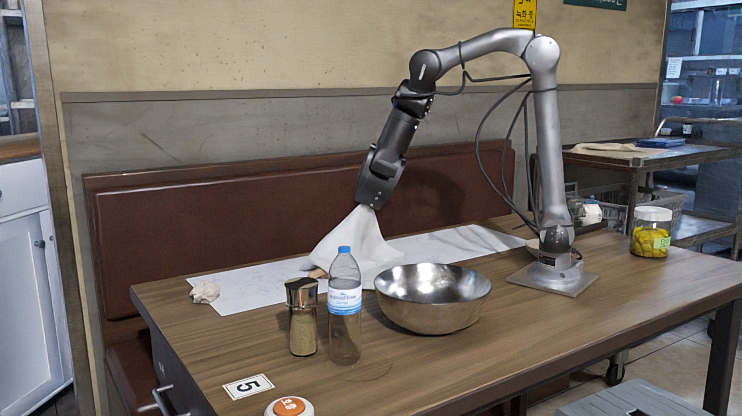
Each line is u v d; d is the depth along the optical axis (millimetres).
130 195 1453
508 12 2151
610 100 2577
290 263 1307
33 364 1843
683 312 1056
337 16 1773
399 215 1934
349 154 1825
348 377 811
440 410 746
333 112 1826
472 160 2068
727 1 5661
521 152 2328
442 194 2021
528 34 1105
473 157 2067
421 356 870
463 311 886
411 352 883
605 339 931
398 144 1182
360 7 1811
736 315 1264
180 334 951
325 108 1808
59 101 1410
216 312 1039
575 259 1210
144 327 1573
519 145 2314
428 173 1968
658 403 1242
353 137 1884
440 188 2010
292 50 1715
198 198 1550
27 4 1335
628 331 964
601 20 2446
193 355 878
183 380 856
